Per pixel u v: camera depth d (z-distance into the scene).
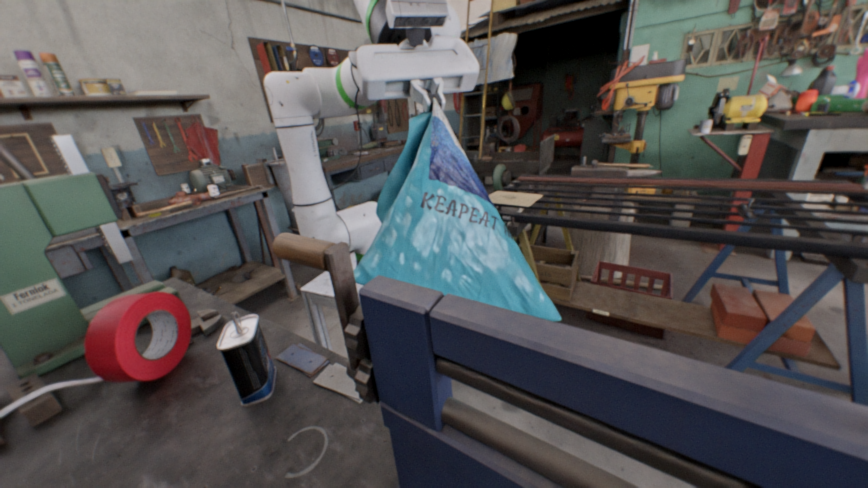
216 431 0.460
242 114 2.643
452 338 0.205
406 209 0.413
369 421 0.447
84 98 1.744
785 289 1.660
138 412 0.506
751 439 0.131
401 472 0.329
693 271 2.391
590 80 6.574
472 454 0.242
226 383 0.542
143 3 2.069
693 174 3.763
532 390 0.184
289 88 0.827
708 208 3.495
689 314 1.477
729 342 1.318
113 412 0.512
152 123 2.151
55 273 0.633
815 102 2.335
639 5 3.495
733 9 3.132
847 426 0.121
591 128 5.227
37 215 0.604
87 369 0.613
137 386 0.558
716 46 3.309
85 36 1.881
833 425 0.122
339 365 0.549
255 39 2.639
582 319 2.001
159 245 2.293
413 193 0.418
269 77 0.818
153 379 0.570
